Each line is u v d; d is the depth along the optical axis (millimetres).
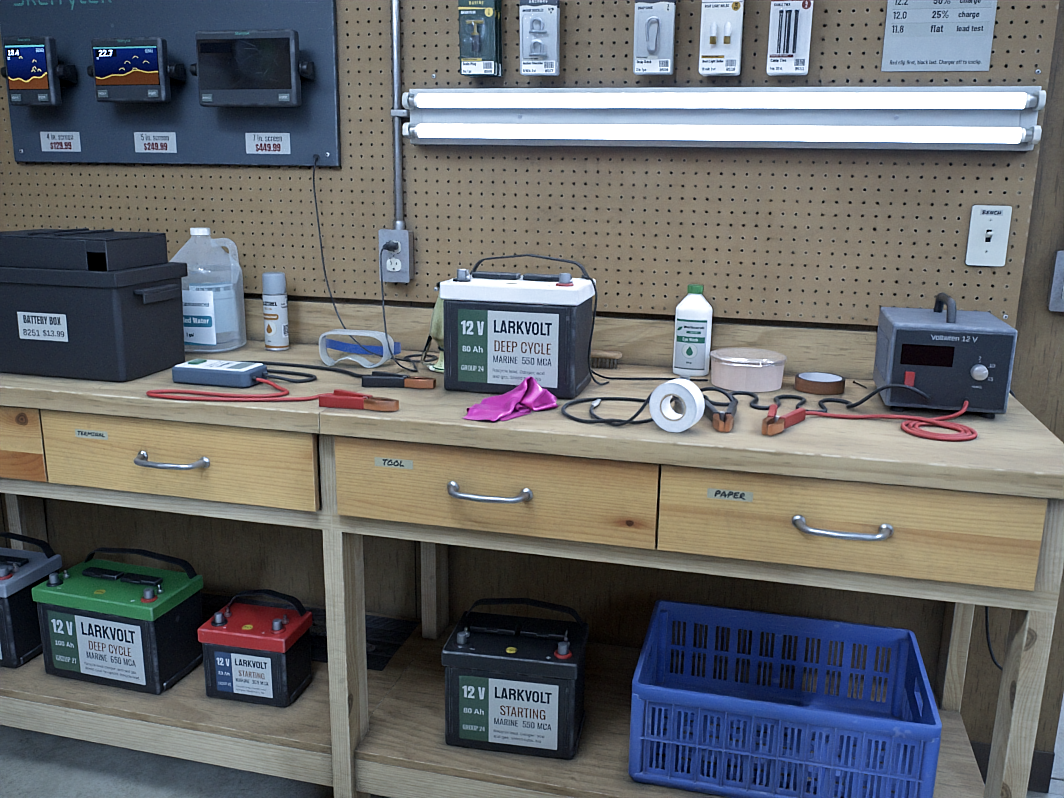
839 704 1929
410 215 2057
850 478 1382
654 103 1804
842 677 1914
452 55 1956
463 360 1721
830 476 1388
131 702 1921
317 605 2366
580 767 1736
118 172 2210
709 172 1908
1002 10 1695
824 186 1836
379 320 2138
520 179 1980
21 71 2098
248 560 2400
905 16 1733
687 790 1676
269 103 1973
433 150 2012
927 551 1390
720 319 1970
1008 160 1747
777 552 1446
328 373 1880
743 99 1762
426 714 1898
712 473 1443
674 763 1668
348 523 1643
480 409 1566
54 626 1981
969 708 2027
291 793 1985
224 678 1922
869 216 1828
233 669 1912
